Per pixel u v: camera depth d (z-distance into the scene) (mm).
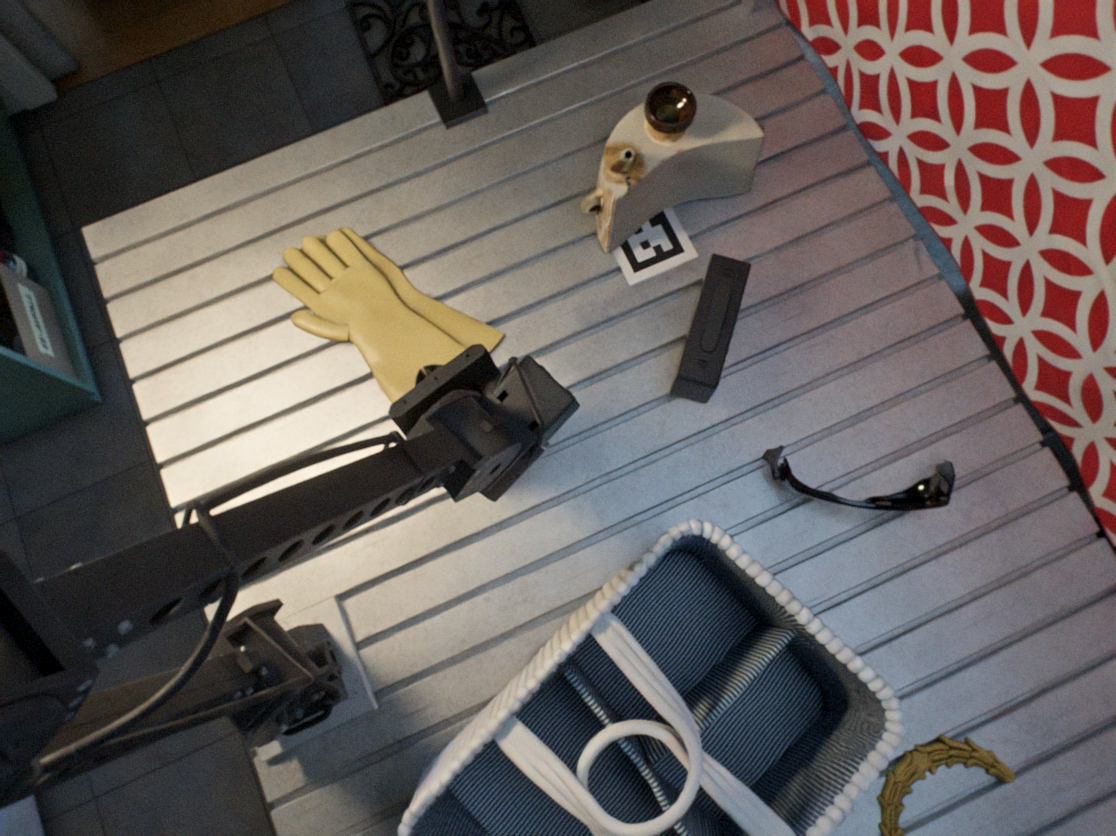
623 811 761
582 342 887
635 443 857
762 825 606
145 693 489
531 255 915
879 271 899
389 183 945
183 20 1900
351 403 876
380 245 922
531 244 918
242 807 1473
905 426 855
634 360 893
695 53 976
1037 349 814
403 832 607
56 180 1806
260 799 1476
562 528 837
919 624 816
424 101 968
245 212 937
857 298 892
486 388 744
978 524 828
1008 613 805
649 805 762
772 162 937
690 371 798
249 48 1881
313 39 1883
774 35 979
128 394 1676
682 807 574
